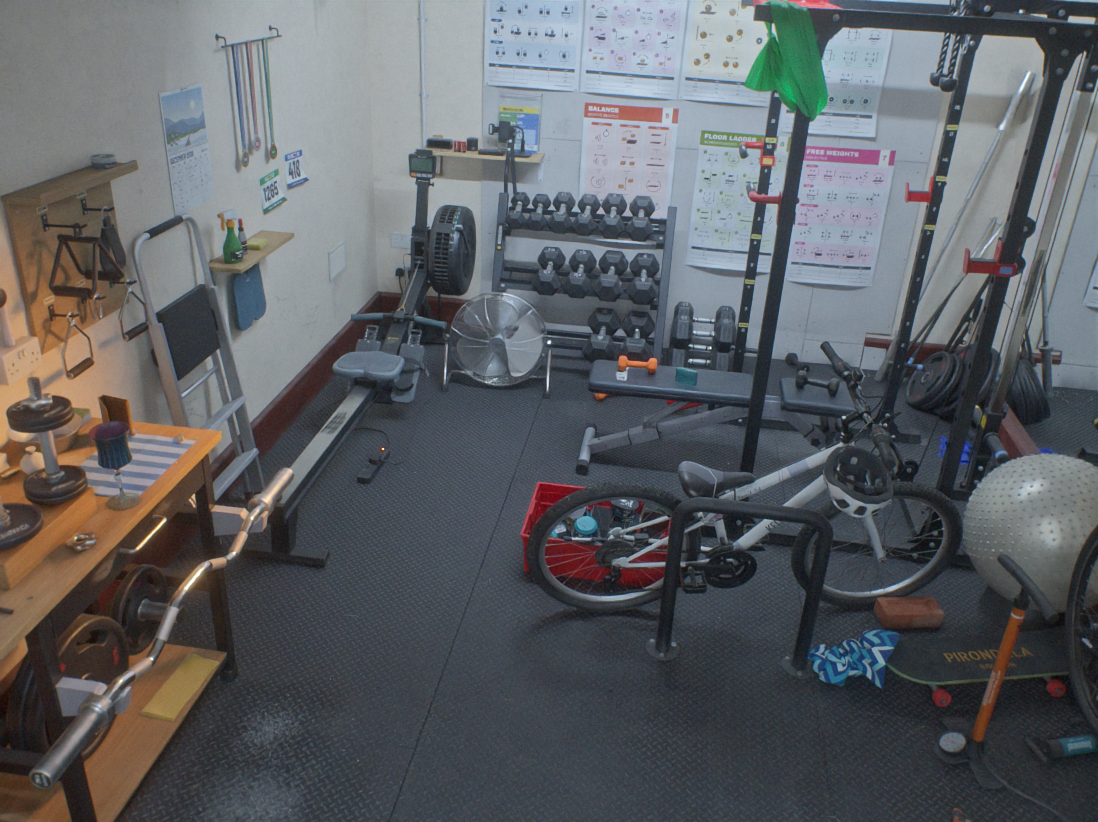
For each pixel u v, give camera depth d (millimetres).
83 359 2869
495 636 3202
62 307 2715
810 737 2856
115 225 2931
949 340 5136
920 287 4314
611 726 2857
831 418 4139
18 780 2419
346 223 5052
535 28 4919
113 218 2917
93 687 2029
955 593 3552
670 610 3088
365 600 3342
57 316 2669
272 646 3103
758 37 4794
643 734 2834
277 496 2775
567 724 2855
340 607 3300
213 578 2771
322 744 2737
